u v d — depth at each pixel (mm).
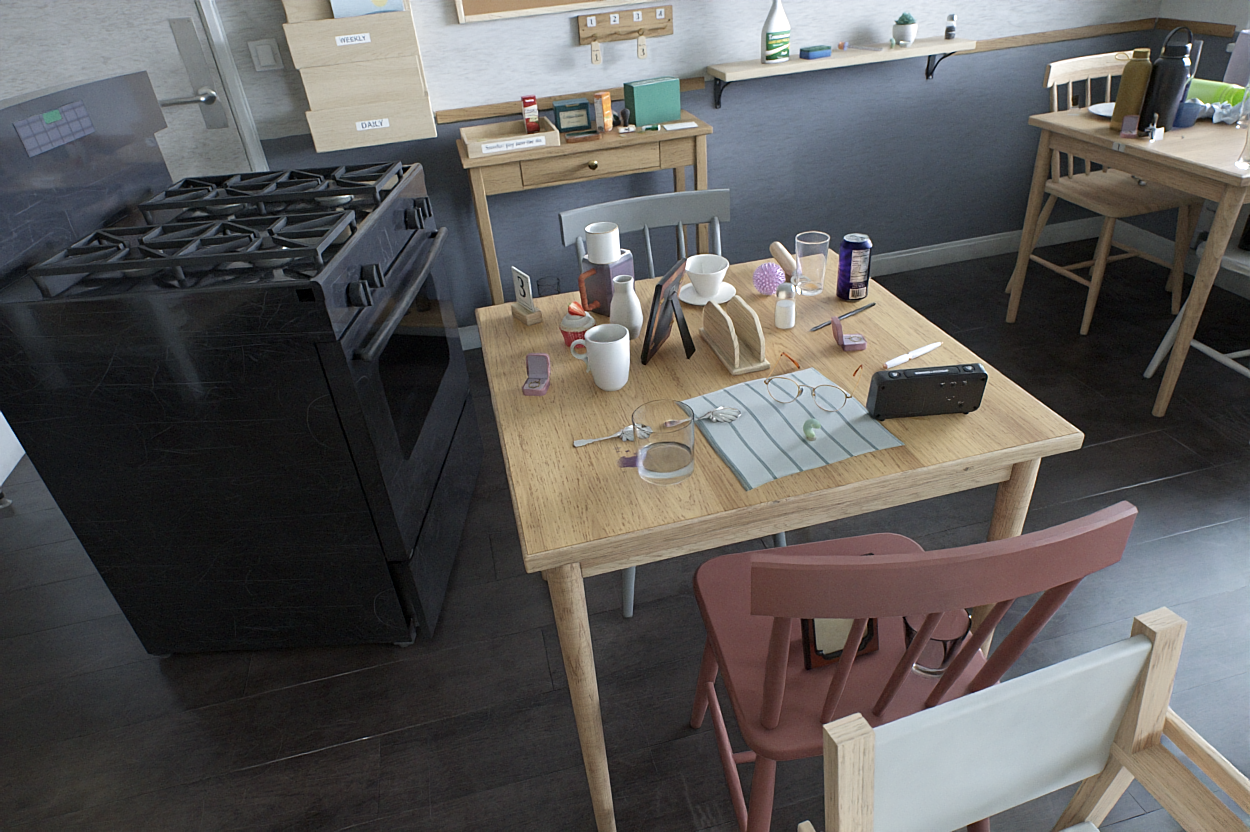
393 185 1857
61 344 1412
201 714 1729
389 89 2487
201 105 2481
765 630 1215
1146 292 3075
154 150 1941
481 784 1533
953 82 3048
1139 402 2448
